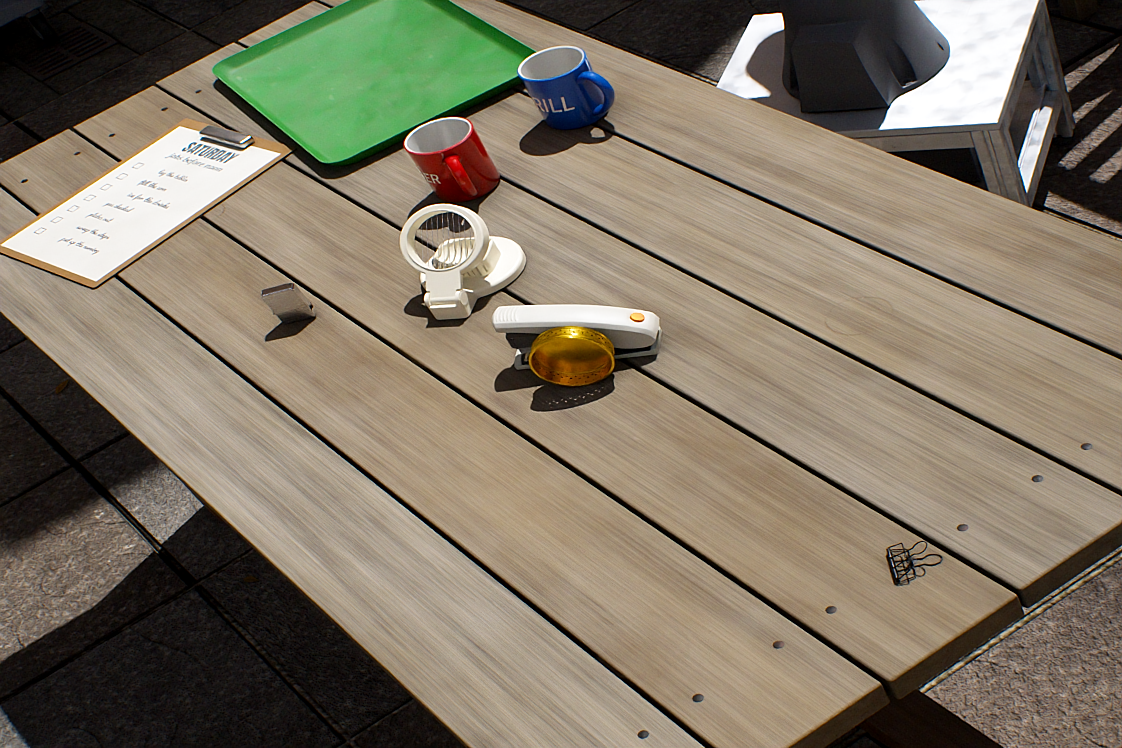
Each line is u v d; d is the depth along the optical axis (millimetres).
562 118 2151
